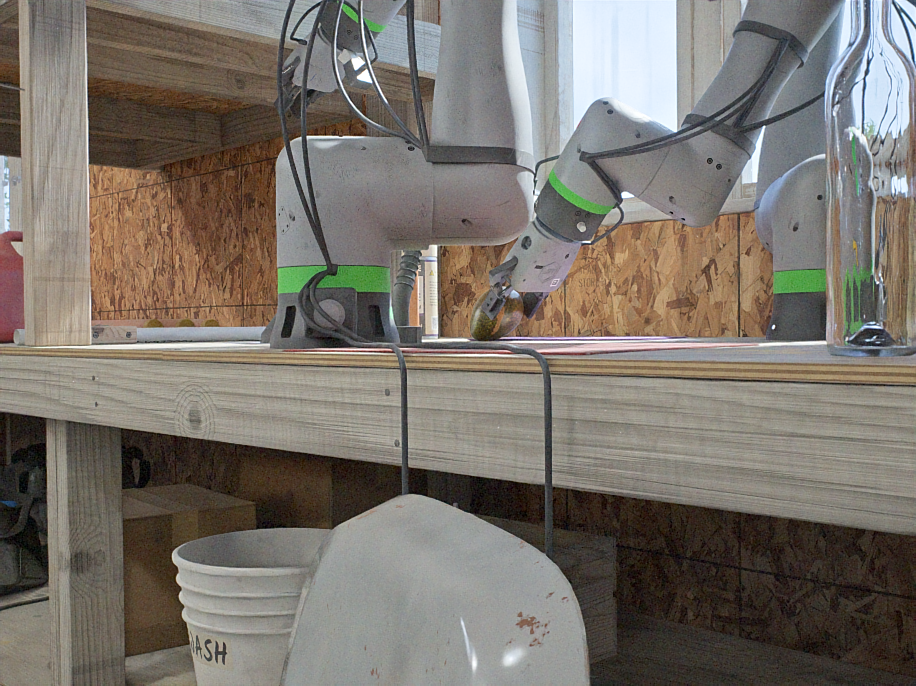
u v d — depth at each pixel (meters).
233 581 1.355
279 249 1.233
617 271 2.072
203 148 2.991
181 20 1.718
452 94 1.248
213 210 3.154
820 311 1.406
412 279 1.524
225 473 3.137
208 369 1.182
